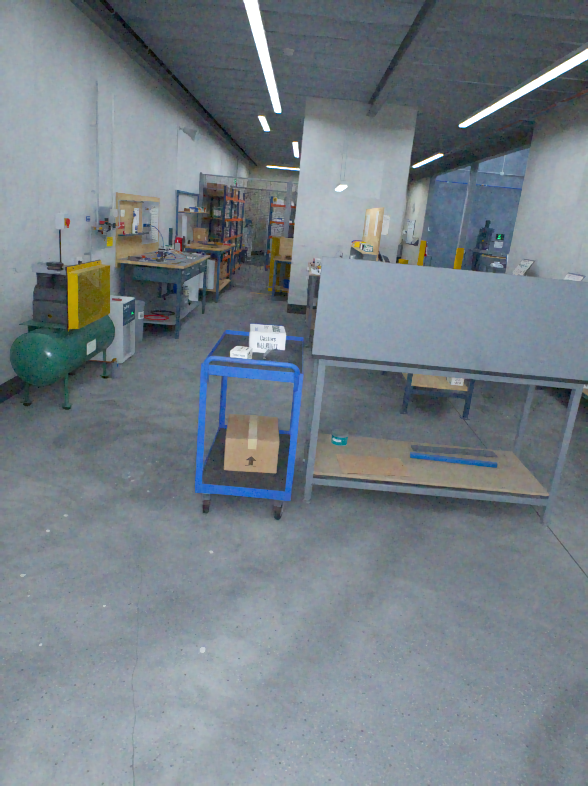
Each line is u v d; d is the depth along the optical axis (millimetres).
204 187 11537
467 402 5043
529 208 8702
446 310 2936
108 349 5581
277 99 7730
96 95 5525
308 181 9103
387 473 3312
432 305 2929
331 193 9149
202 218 11713
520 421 3770
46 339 4093
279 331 3310
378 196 9151
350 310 2943
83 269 4346
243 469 3266
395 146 8932
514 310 2930
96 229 5876
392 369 3072
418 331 2970
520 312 2933
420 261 18222
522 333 2964
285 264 11943
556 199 7793
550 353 2992
